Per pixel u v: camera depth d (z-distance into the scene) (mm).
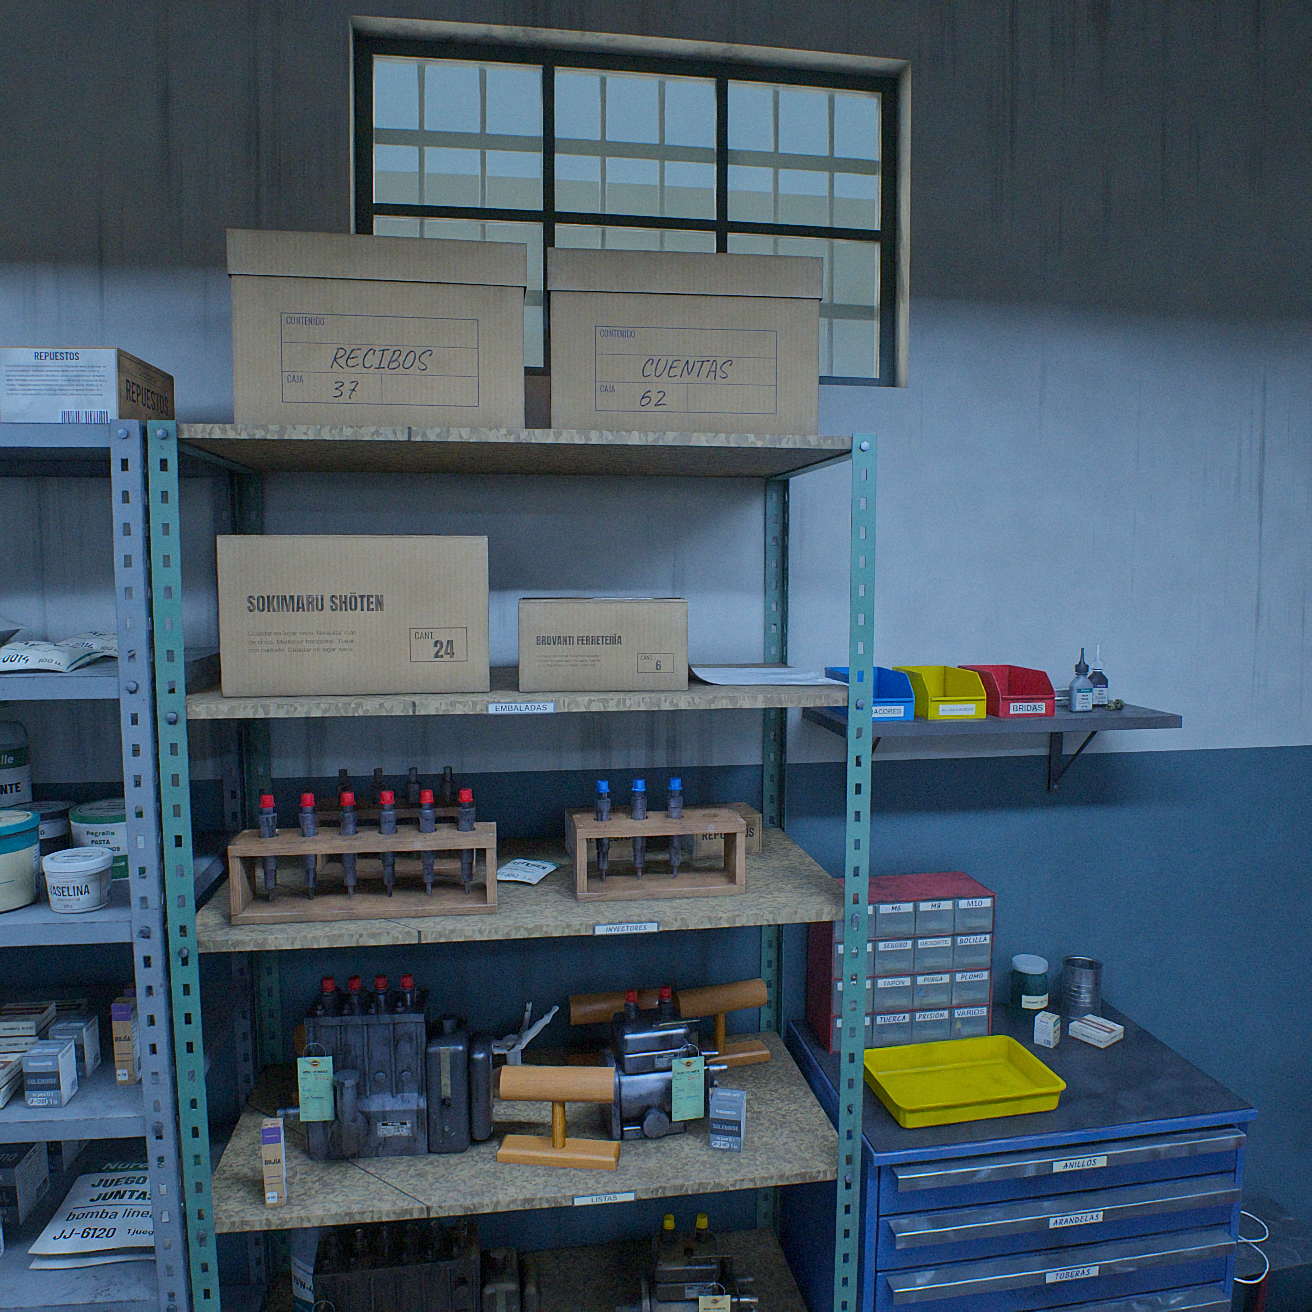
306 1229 1636
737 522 1835
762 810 1888
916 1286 1491
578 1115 1617
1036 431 1912
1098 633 1967
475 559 1396
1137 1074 1696
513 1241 1882
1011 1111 1566
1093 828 2000
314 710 1299
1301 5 1929
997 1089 1649
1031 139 1863
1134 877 2025
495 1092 1675
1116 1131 1537
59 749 1683
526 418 1761
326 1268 1497
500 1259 1578
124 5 1601
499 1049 1647
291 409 1318
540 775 1816
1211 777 2034
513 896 1487
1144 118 1895
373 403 1337
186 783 1278
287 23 1644
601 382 1399
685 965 1889
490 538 1768
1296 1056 2127
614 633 1419
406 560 1379
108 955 1723
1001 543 1919
